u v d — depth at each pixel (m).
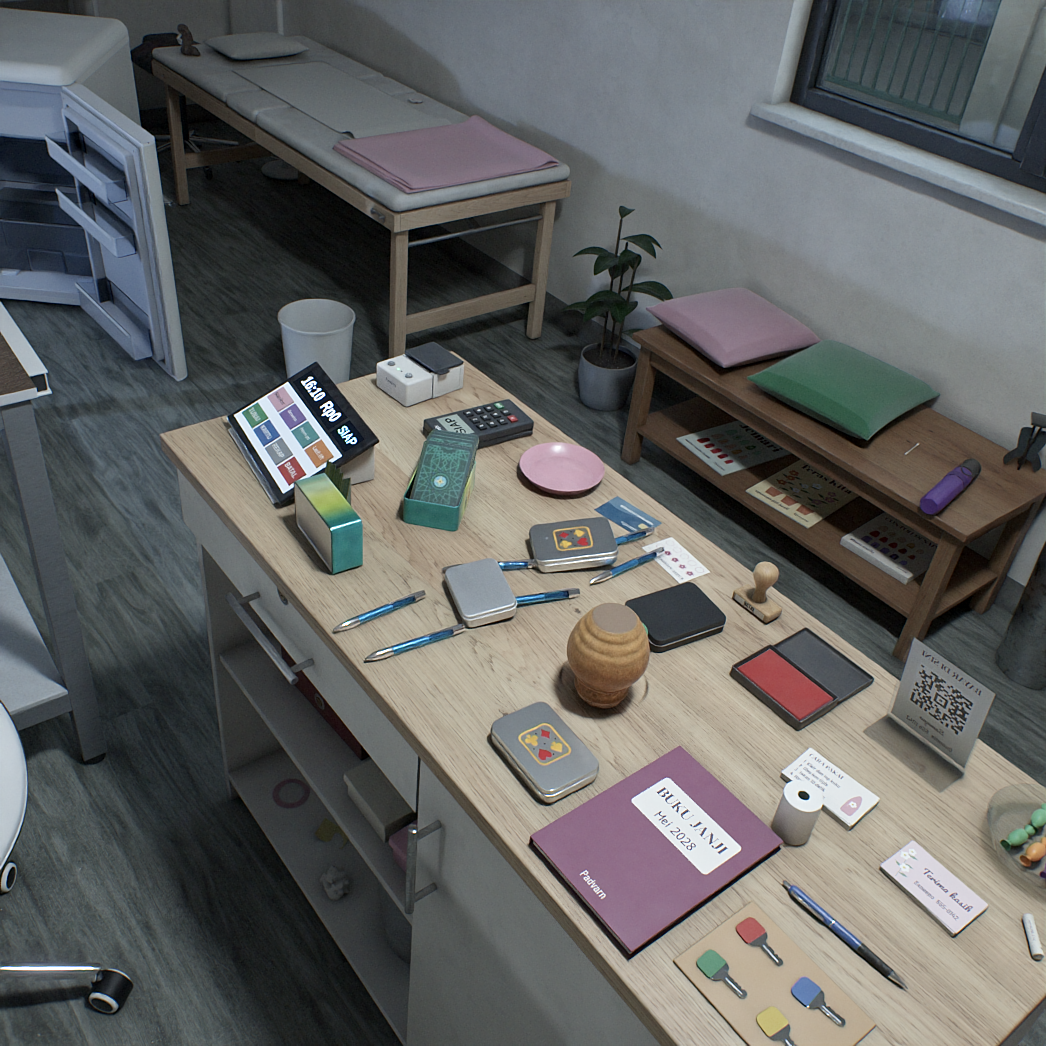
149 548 2.766
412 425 1.695
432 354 1.780
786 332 2.904
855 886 1.063
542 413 3.466
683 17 3.077
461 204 3.304
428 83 4.189
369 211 3.282
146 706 2.333
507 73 3.785
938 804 1.155
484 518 1.510
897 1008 0.962
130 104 3.713
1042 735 2.470
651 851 1.062
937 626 2.756
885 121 2.750
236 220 4.566
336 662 1.356
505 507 1.535
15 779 1.507
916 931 1.027
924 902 1.046
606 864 1.045
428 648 1.290
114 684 2.378
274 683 1.860
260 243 4.390
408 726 1.188
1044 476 2.572
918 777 1.184
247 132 3.803
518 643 1.309
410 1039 1.607
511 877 1.131
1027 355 2.561
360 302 4.020
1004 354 2.607
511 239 4.071
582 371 3.459
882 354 2.890
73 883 1.974
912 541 2.779
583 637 1.178
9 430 1.696
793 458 3.103
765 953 0.991
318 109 3.768
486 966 1.267
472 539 1.469
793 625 1.375
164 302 3.273
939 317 2.718
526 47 3.661
